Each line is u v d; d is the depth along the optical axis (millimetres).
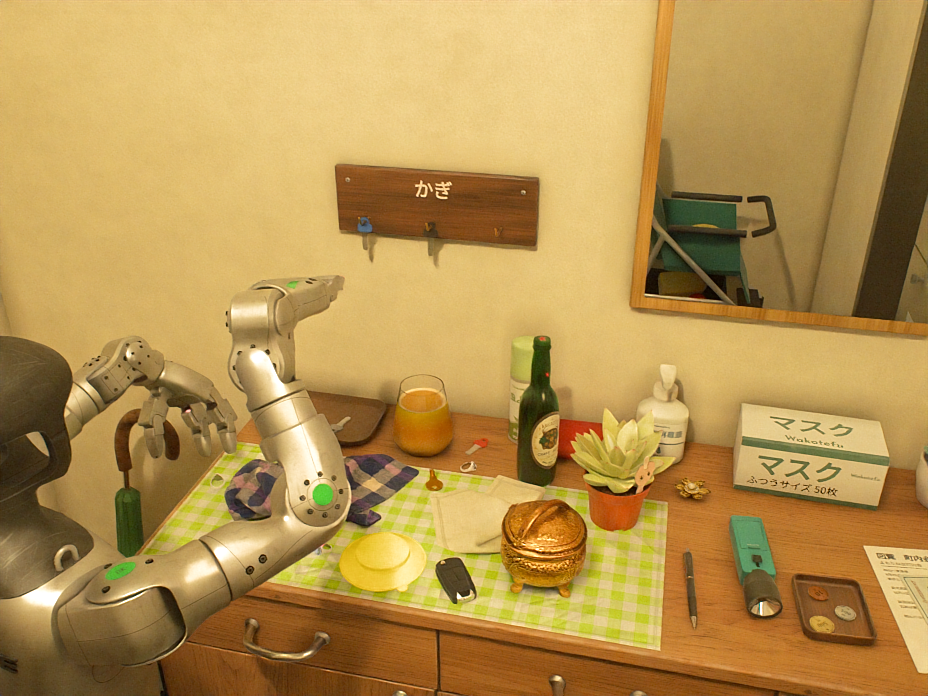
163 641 751
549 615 1032
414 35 1179
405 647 1079
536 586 1075
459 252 1310
